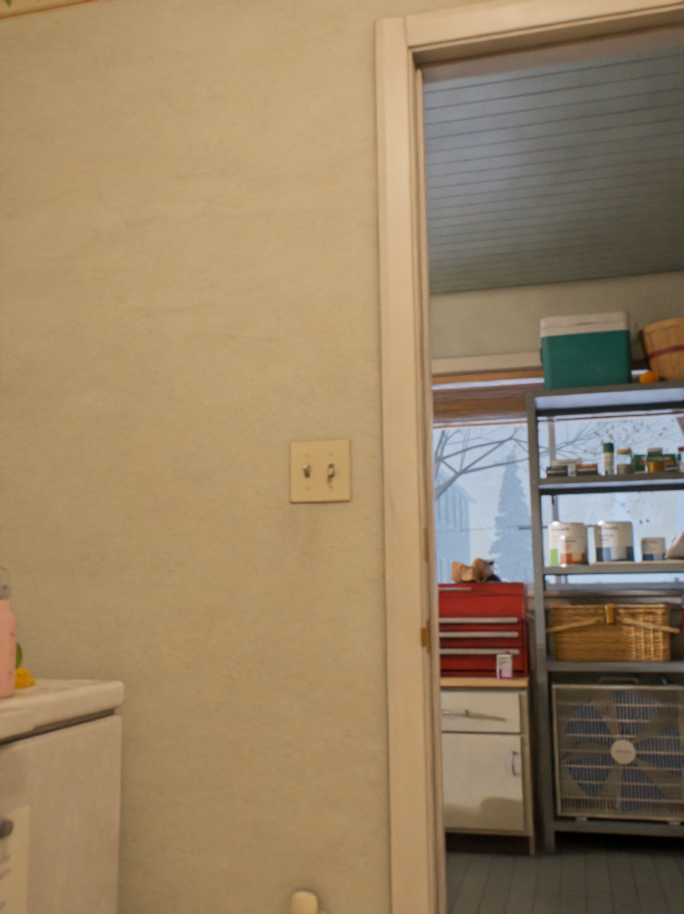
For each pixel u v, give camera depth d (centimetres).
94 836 146.0
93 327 180.8
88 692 146.0
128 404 176.3
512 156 297.7
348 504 162.4
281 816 157.3
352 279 168.4
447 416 425.9
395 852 150.2
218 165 179.0
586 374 375.0
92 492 175.5
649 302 407.7
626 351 372.5
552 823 344.3
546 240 368.9
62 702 138.2
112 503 174.1
